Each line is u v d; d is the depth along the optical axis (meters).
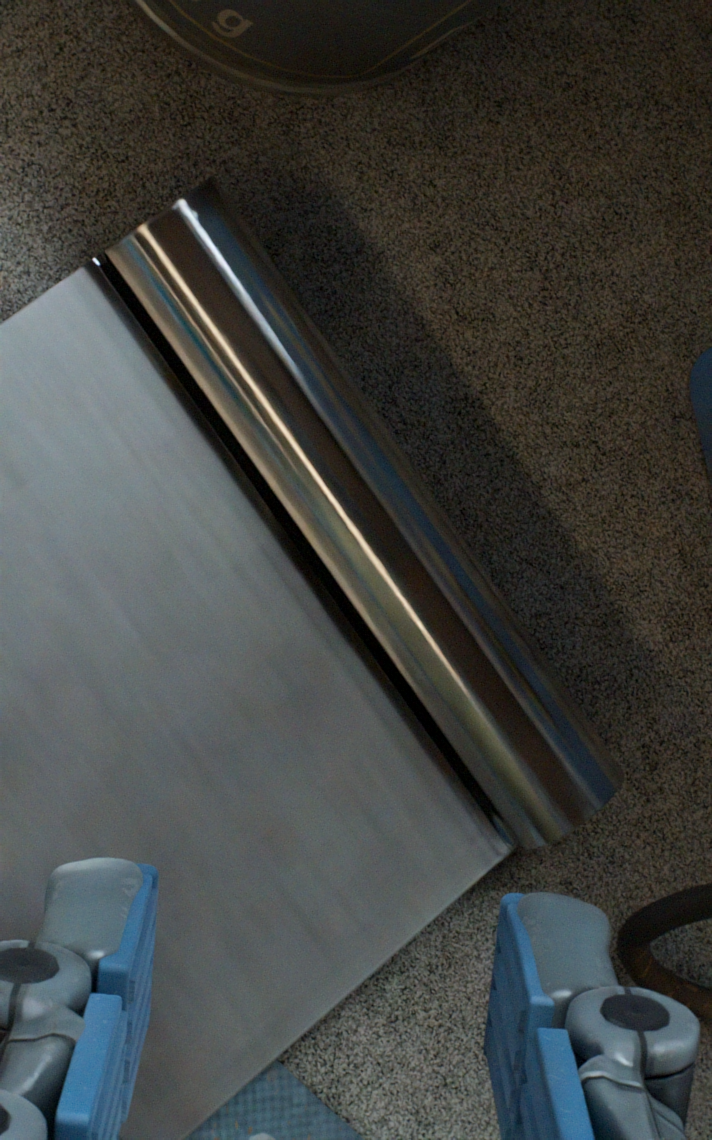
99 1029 0.232
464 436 0.479
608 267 0.500
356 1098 0.451
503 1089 0.261
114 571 0.433
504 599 0.453
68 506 0.430
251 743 0.441
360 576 0.440
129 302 0.437
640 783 0.489
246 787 0.440
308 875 0.444
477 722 0.445
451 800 0.456
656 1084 0.239
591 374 0.495
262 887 0.440
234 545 0.442
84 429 0.432
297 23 0.432
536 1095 0.232
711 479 0.505
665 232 0.507
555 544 0.486
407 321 0.476
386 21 0.426
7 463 0.426
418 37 0.440
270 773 0.442
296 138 0.469
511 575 0.480
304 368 0.432
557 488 0.488
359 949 0.447
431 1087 0.459
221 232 0.428
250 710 0.441
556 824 0.449
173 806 0.434
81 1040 0.230
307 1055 0.448
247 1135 0.439
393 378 0.473
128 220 0.451
